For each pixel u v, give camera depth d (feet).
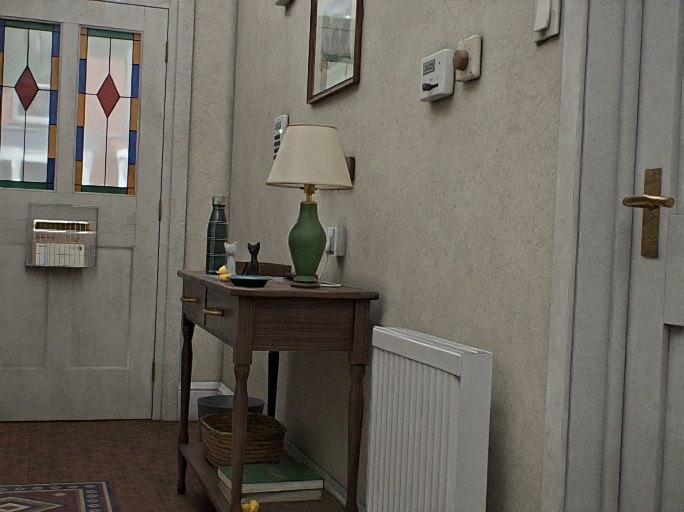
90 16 14.559
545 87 5.713
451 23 7.090
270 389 11.169
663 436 5.076
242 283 8.032
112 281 14.796
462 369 5.783
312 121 10.703
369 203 8.722
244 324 7.857
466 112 6.777
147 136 14.884
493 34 6.411
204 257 15.220
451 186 6.978
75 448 12.884
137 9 14.779
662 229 5.087
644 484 5.153
